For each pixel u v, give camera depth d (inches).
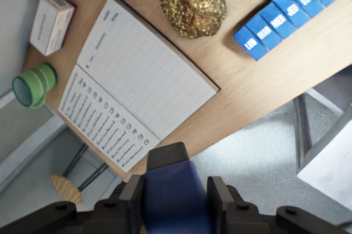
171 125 20.64
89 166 82.05
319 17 11.95
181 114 19.57
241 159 66.24
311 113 50.71
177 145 6.52
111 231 2.25
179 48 16.70
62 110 24.59
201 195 4.14
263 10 12.20
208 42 15.73
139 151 24.13
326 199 64.32
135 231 3.72
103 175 84.61
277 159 62.01
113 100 21.24
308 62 14.08
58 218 2.70
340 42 12.33
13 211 56.03
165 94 18.88
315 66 14.04
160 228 3.98
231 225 2.50
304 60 14.11
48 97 25.09
